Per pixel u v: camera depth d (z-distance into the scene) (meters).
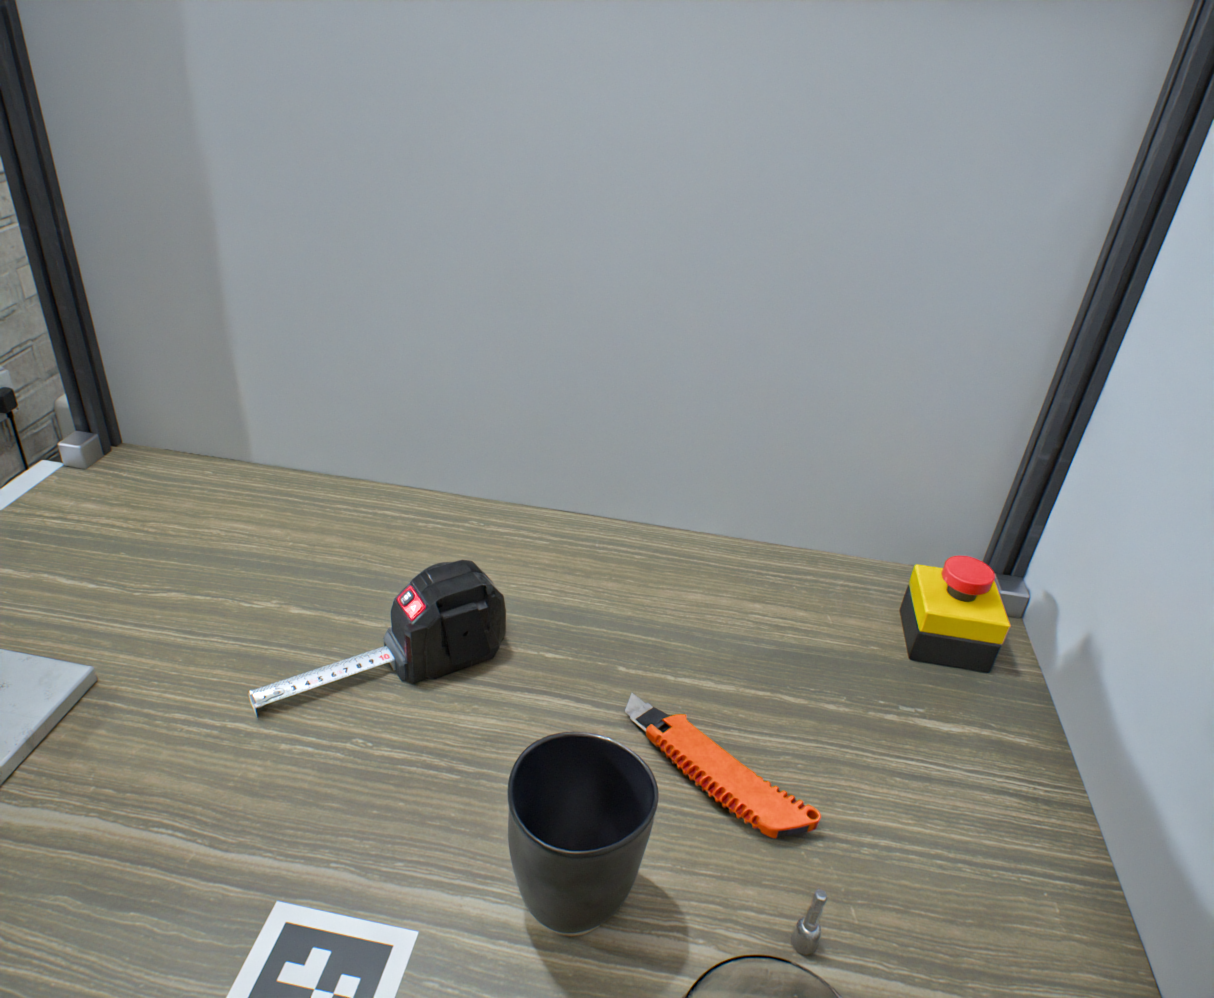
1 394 1.544
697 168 0.689
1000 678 0.722
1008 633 0.772
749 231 0.708
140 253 0.811
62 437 1.721
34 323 1.687
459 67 0.679
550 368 0.804
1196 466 0.549
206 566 0.769
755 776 0.595
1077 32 0.598
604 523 0.872
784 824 0.564
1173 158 0.608
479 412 0.841
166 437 0.921
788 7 0.620
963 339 0.725
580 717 0.652
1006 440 0.766
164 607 0.719
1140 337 0.647
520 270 0.759
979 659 0.719
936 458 0.786
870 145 0.659
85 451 0.880
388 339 0.816
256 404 0.879
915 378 0.750
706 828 0.577
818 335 0.744
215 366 0.864
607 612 0.756
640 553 0.833
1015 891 0.553
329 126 0.720
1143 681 0.573
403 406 0.852
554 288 0.762
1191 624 0.529
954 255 0.691
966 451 0.777
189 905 0.505
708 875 0.547
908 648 0.737
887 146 0.657
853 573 0.832
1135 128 0.622
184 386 0.883
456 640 0.656
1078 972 0.509
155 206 0.783
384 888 0.523
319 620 0.720
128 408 0.909
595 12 0.643
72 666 0.636
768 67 0.643
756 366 0.769
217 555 0.783
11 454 1.676
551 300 0.768
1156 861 0.526
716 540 0.861
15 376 1.658
